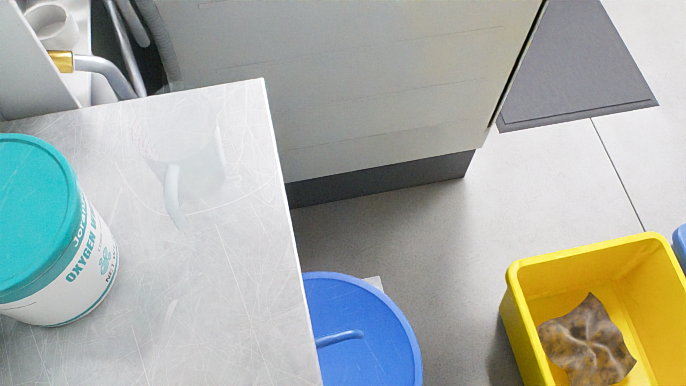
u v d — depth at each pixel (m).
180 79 0.960
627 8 2.115
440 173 1.700
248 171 0.527
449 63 1.222
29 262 0.359
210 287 0.476
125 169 0.525
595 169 1.787
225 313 0.466
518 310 1.322
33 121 0.547
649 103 1.905
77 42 0.658
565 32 2.034
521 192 1.744
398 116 1.368
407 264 1.630
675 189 1.761
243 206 0.511
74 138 0.539
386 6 1.027
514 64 1.277
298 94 1.205
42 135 0.540
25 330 0.455
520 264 1.361
